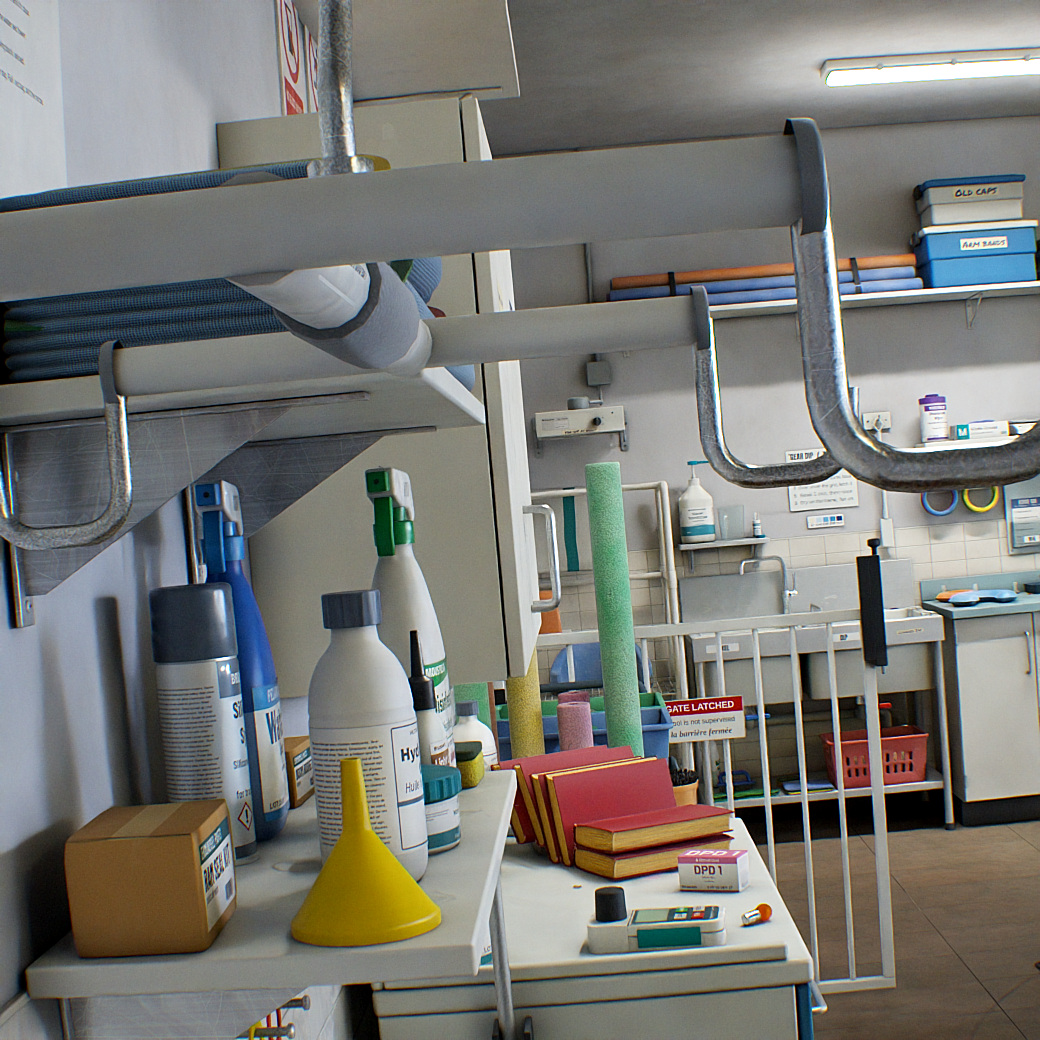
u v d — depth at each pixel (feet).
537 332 2.785
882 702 24.441
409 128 5.747
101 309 3.098
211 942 3.188
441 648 4.610
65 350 3.096
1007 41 19.781
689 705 15.043
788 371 24.461
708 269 24.487
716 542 23.882
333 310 1.826
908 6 18.015
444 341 2.790
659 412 24.526
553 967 6.739
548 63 19.469
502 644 5.750
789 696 22.723
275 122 5.761
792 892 19.991
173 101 5.116
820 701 24.470
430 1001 6.757
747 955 6.714
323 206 1.480
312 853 4.034
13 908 3.124
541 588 24.591
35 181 3.584
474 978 6.750
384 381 3.067
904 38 19.405
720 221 1.487
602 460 24.557
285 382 3.065
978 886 19.292
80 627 3.751
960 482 1.490
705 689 22.852
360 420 4.248
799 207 1.478
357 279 1.844
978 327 24.366
